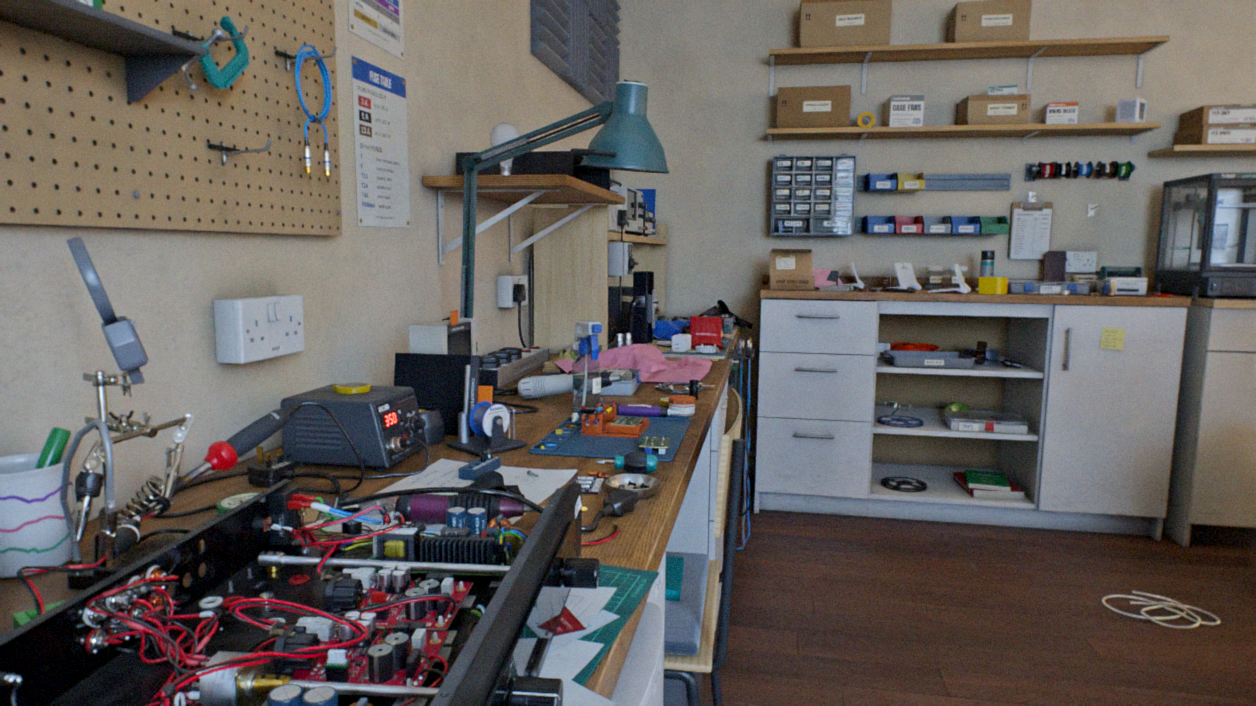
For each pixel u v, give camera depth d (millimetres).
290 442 1098
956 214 3415
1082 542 2907
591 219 2336
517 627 481
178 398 1015
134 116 902
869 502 3160
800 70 3457
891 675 1975
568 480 1055
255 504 712
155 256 970
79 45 828
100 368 895
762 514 3180
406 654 511
